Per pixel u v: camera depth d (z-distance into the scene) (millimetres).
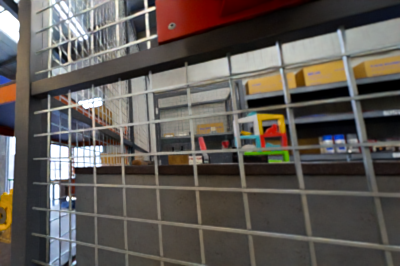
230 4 223
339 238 267
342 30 205
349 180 268
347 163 268
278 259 293
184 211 357
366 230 256
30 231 363
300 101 2458
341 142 1973
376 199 183
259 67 2703
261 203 308
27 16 414
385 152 1801
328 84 2022
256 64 2722
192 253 344
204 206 343
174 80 3212
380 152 1815
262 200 308
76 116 581
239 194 322
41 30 413
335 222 270
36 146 396
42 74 432
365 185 261
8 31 3584
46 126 432
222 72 2904
